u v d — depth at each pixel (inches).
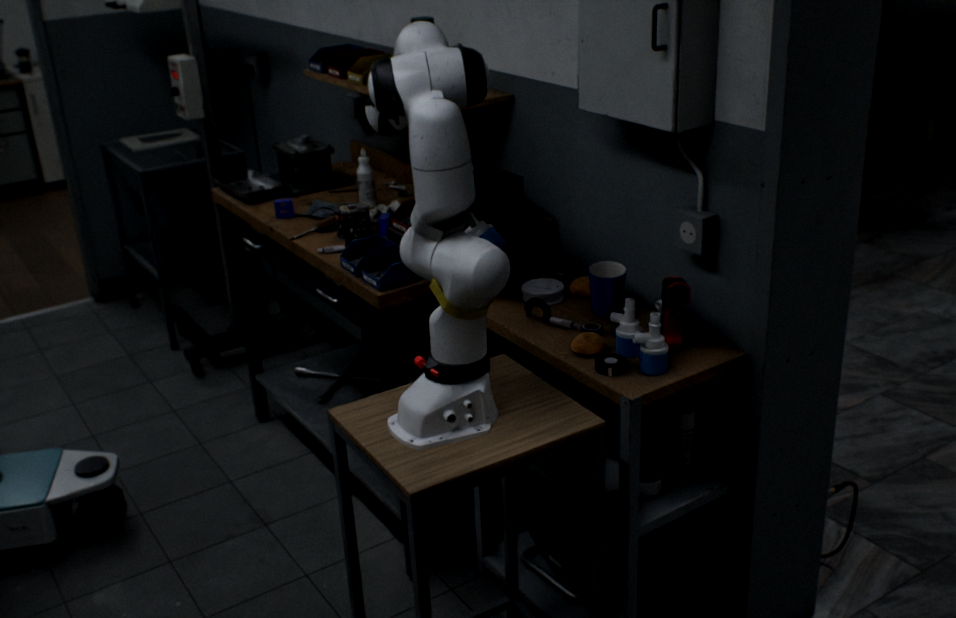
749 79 78.32
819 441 92.75
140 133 184.55
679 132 80.84
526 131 105.47
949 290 174.83
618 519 85.91
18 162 254.34
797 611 100.22
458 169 69.44
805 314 85.40
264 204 123.52
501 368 86.74
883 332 161.03
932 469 125.11
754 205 81.27
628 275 97.31
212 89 187.24
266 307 175.85
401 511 107.28
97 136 180.53
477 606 106.13
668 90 79.57
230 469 133.30
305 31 145.67
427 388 76.26
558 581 104.00
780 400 87.32
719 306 87.74
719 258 86.21
